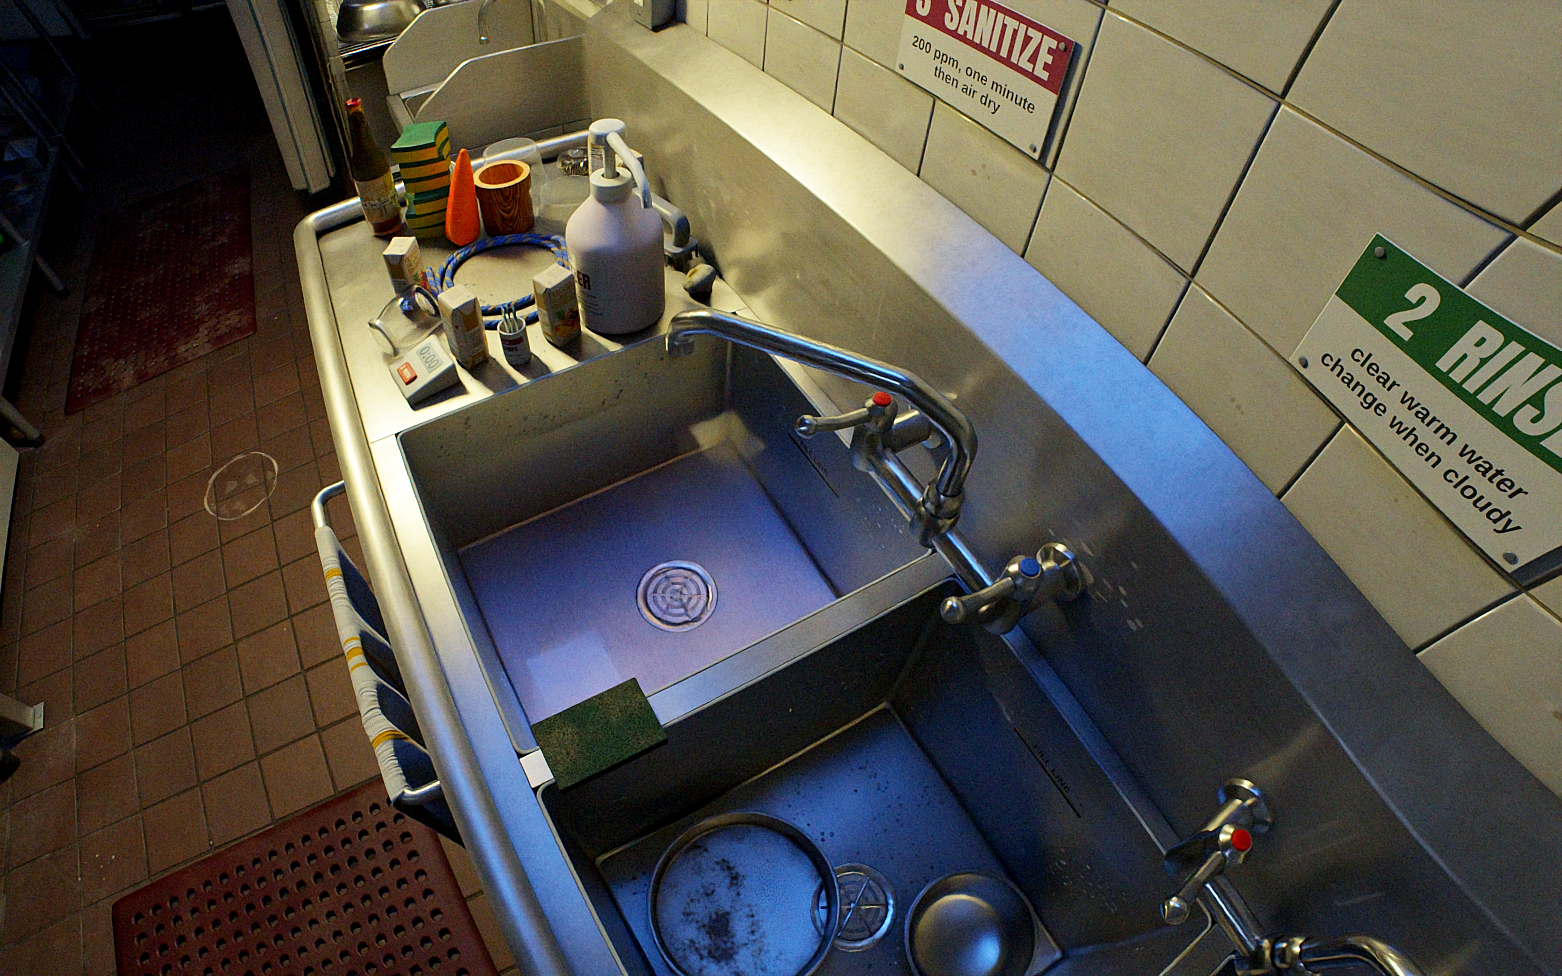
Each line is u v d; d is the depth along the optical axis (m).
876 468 0.707
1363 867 0.434
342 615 0.729
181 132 3.177
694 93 0.893
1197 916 0.591
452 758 0.602
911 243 0.690
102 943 1.169
